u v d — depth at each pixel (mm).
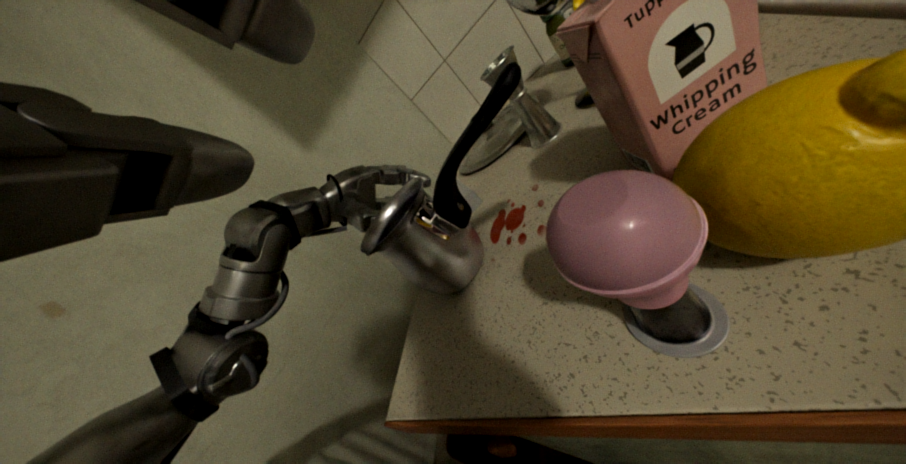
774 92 81
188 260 833
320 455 851
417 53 517
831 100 68
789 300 99
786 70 153
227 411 744
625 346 129
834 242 76
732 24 112
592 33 118
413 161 704
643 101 130
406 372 242
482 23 471
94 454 182
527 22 462
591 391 128
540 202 247
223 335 251
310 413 883
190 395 224
